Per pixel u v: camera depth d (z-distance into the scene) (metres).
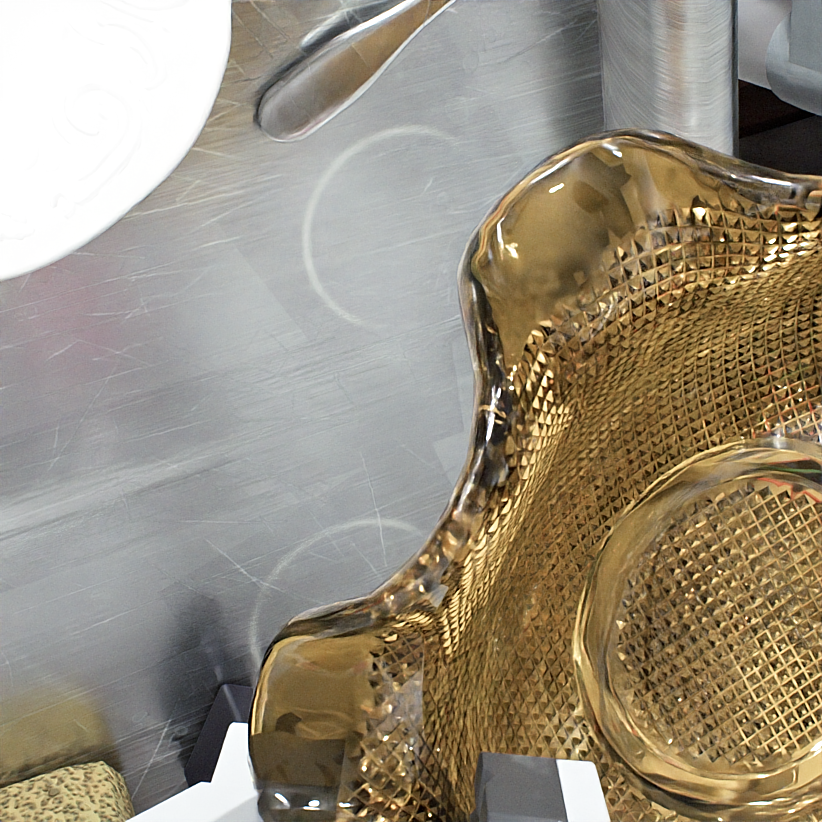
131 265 0.348
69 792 0.396
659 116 0.352
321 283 0.372
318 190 0.359
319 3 0.337
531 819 0.145
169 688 0.414
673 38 0.340
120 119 0.295
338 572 0.421
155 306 0.356
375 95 0.354
